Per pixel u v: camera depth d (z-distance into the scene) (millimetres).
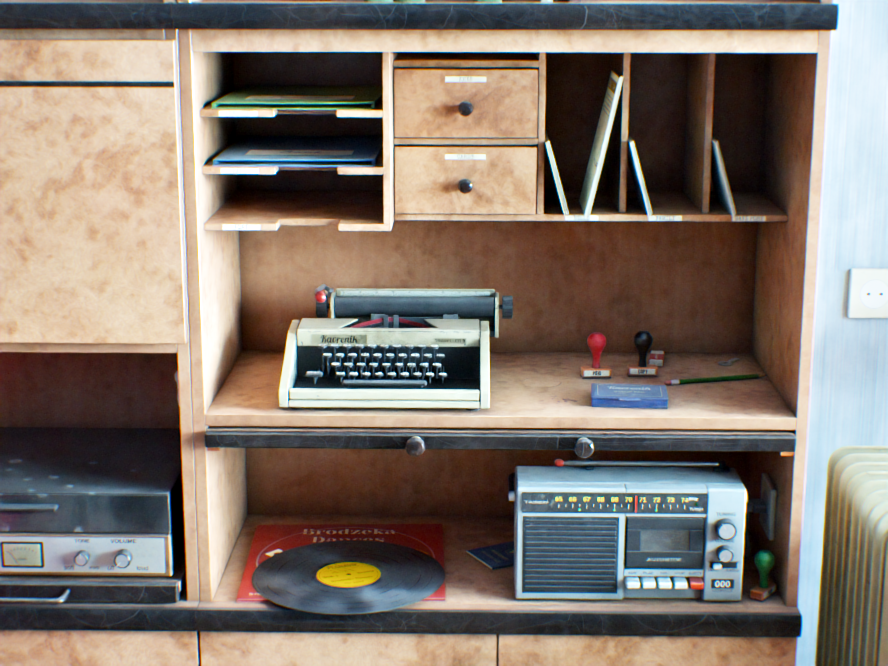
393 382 2298
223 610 2324
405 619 2317
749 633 2312
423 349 2395
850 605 2450
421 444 2239
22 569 2344
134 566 2339
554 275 2611
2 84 2155
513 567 2486
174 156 2175
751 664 2338
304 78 2542
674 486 2316
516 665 2347
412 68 2514
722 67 2524
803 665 2796
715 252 2596
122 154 2176
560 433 2272
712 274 2605
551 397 2372
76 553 2336
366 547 2548
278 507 2719
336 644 2345
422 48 2152
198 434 2292
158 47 2140
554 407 2319
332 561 2489
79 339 2241
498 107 2297
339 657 2350
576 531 2322
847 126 2567
